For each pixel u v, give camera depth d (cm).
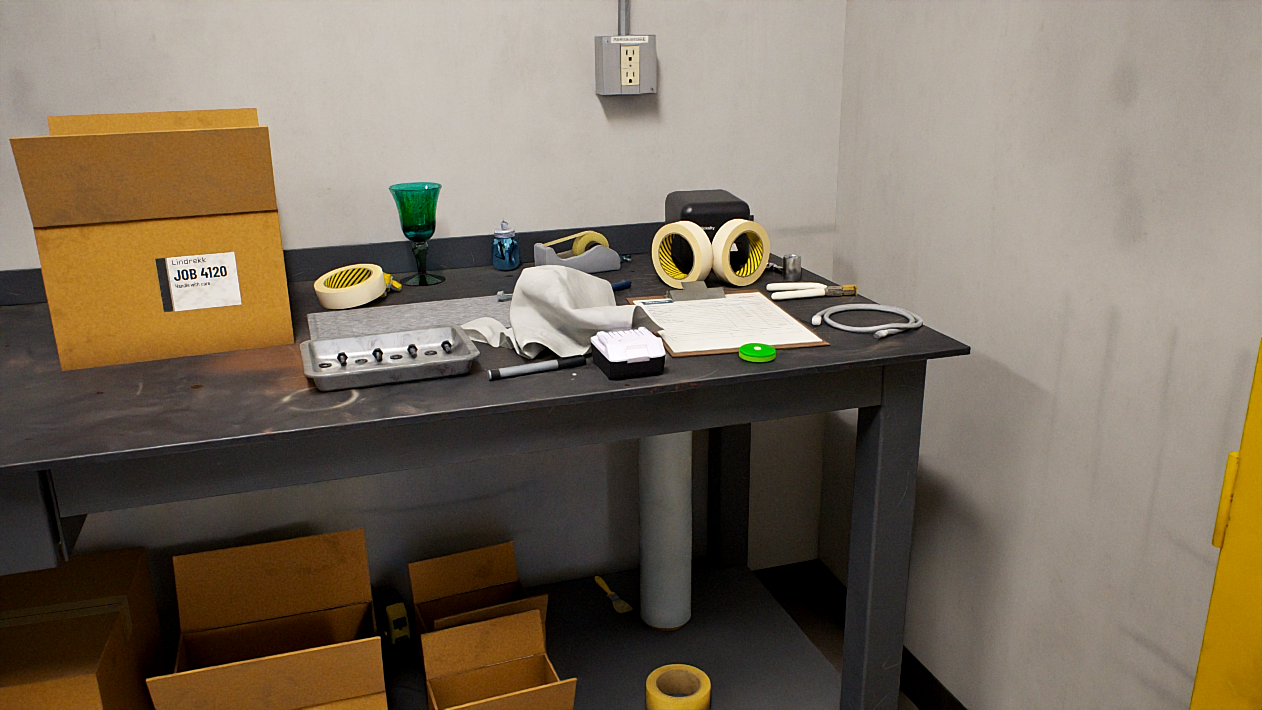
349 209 183.7
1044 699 166.0
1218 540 70.8
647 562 191.4
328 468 122.4
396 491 202.9
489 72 184.1
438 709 164.8
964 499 181.3
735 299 165.4
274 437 115.2
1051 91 149.2
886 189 194.6
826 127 207.9
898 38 185.2
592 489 216.4
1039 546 163.0
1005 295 164.3
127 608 153.9
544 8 183.7
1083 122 143.8
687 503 188.1
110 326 137.1
